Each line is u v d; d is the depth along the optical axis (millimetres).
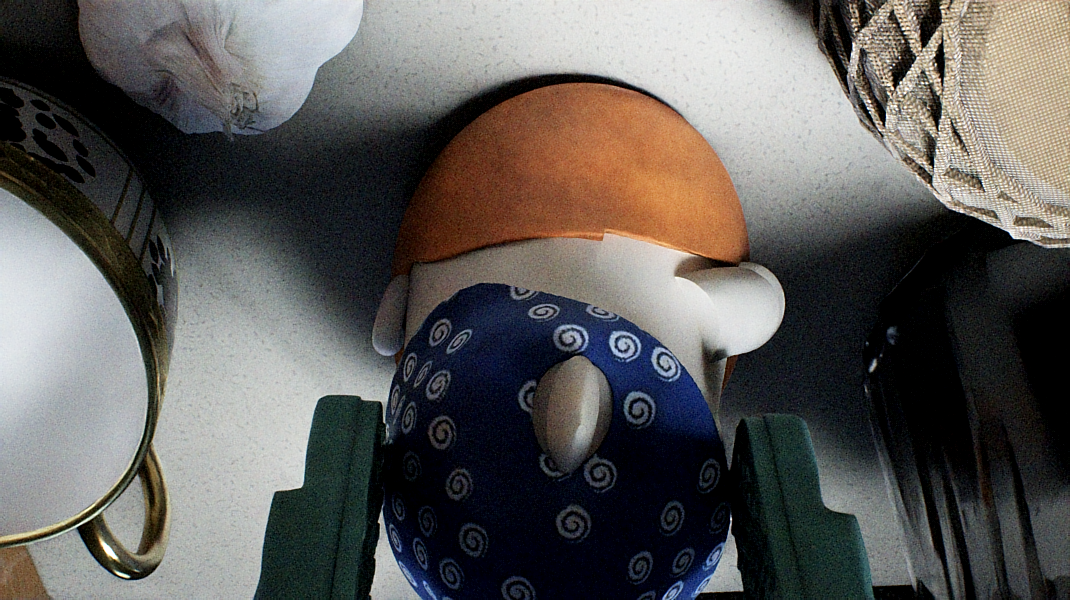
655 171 282
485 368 243
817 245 322
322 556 215
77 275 324
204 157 316
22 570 383
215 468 362
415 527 250
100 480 301
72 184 266
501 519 237
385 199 320
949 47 219
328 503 225
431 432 246
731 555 371
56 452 317
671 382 244
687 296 270
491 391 242
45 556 381
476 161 290
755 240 321
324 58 272
